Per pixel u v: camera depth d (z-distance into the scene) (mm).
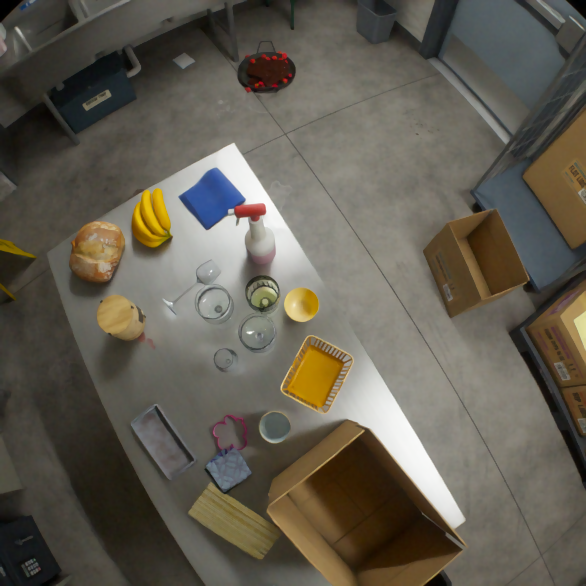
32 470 1819
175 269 1153
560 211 1916
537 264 1945
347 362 1089
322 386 1070
